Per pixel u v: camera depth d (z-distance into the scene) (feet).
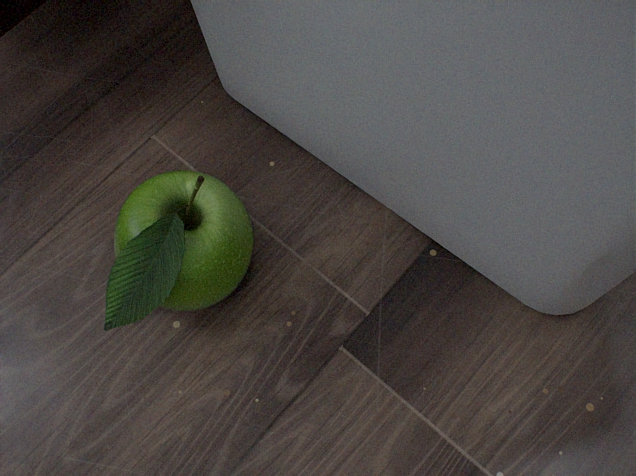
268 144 1.501
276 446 1.249
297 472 1.230
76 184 1.482
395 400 1.273
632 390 1.261
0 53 1.631
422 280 1.363
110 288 1.125
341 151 1.342
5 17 1.391
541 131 0.852
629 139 0.754
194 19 1.647
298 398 1.282
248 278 1.380
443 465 1.224
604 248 0.971
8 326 1.362
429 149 1.088
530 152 0.904
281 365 1.307
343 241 1.403
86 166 1.499
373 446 1.242
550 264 1.113
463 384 1.279
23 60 1.620
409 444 1.241
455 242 1.309
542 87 0.786
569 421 1.245
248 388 1.293
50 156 1.513
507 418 1.251
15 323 1.363
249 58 1.293
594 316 1.319
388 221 1.416
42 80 1.595
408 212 1.352
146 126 1.533
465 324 1.324
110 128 1.535
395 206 1.374
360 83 1.073
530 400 1.262
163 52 1.612
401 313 1.338
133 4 1.673
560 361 1.288
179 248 1.126
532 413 1.253
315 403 1.277
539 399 1.262
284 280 1.375
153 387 1.301
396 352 1.308
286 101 1.334
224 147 1.503
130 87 1.576
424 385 1.281
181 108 1.548
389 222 1.415
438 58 0.880
